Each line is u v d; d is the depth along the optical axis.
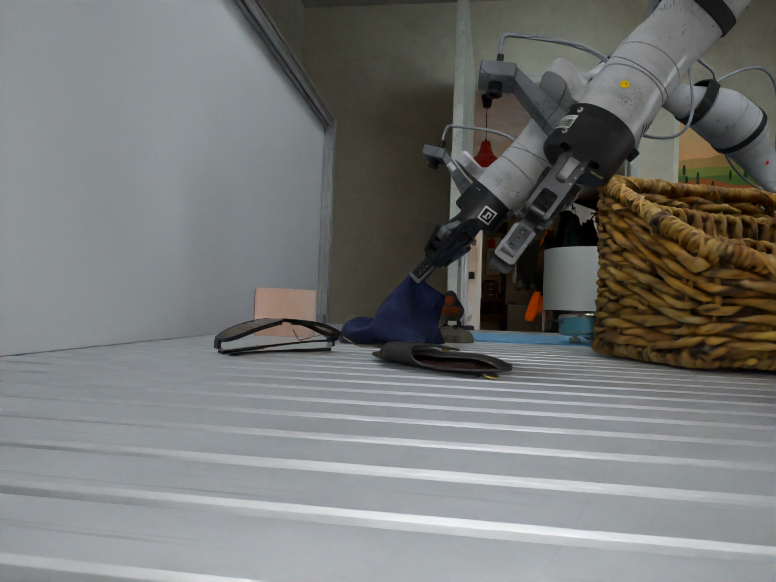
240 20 0.949
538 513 0.153
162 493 0.158
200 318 0.839
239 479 0.172
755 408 0.347
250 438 0.224
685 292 0.575
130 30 0.638
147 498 0.157
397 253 2.966
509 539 0.143
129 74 0.639
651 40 0.488
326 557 0.121
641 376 0.505
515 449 0.226
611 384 0.439
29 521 0.135
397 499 0.160
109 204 0.611
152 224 0.698
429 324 0.802
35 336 0.510
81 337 0.573
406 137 2.977
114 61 0.611
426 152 0.806
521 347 0.844
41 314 0.516
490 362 0.457
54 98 0.523
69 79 0.542
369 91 3.011
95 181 0.586
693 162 2.775
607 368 0.568
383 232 2.979
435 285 2.934
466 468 0.193
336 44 3.043
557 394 0.375
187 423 0.246
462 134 2.019
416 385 0.400
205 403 0.295
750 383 0.488
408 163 2.971
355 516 0.149
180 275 0.774
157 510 0.145
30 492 0.162
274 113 1.138
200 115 0.816
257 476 0.176
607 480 0.185
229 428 0.243
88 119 0.572
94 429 0.229
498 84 0.531
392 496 0.162
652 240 0.627
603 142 0.482
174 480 0.169
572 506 0.159
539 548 0.130
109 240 0.613
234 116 0.938
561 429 0.265
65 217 0.543
